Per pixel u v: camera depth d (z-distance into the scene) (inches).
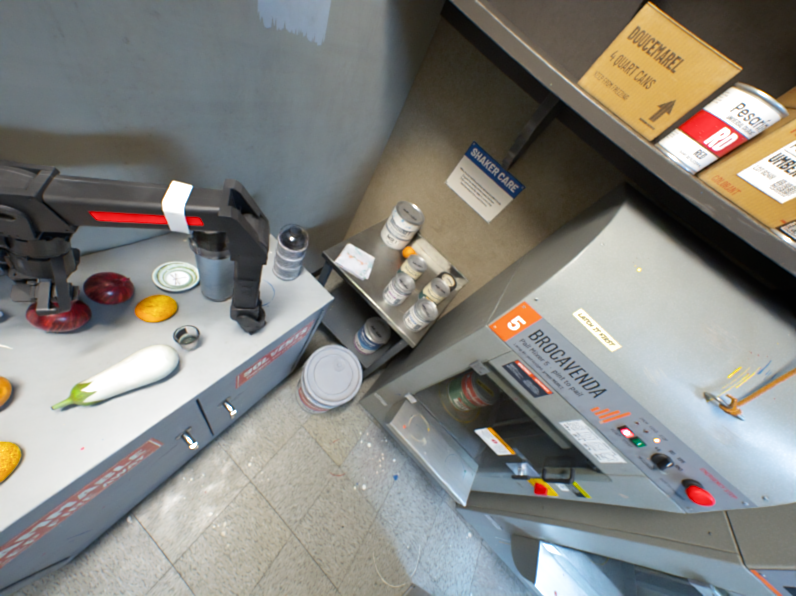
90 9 17.23
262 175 35.38
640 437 28.06
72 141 20.60
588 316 26.62
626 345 26.18
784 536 28.07
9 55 16.55
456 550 58.79
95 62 18.71
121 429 21.64
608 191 38.15
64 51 17.63
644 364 26.08
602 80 26.02
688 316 25.37
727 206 22.98
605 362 27.14
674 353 25.42
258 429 54.28
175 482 46.06
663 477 28.48
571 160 38.69
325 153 41.50
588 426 30.16
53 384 21.52
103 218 14.84
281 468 52.68
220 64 23.46
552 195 41.86
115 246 28.48
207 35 21.61
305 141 36.62
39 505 18.71
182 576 41.80
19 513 18.22
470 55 39.56
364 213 65.59
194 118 24.90
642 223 27.46
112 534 41.19
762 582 28.34
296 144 35.82
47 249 16.18
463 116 43.52
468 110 42.75
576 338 27.49
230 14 21.75
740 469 25.71
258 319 27.83
